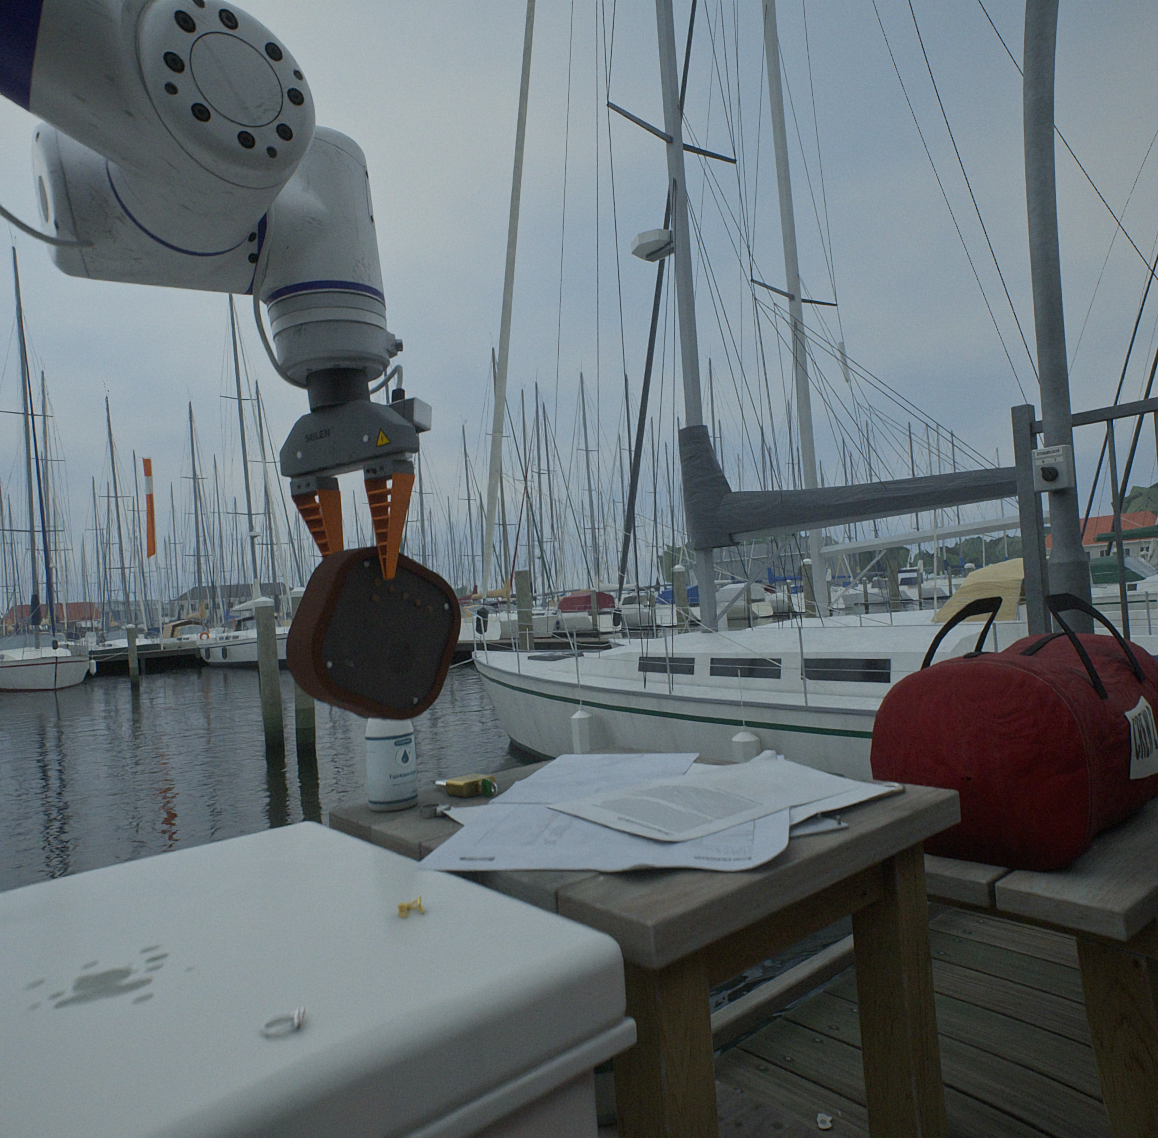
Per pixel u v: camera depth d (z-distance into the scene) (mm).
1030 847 1055
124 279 635
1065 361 2330
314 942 602
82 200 579
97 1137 399
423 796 1052
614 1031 567
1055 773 1033
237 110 493
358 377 715
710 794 908
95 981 560
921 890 899
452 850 805
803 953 4263
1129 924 936
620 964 575
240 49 497
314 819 7815
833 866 745
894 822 817
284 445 741
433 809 942
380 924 629
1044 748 1040
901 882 873
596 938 578
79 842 7527
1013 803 1062
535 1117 537
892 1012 880
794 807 859
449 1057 483
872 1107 903
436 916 637
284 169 517
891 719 1181
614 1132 1049
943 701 1126
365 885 722
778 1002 1562
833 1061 1452
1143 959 1029
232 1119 408
